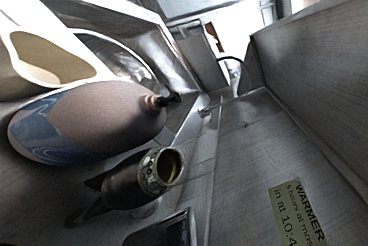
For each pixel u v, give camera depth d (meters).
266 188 0.303
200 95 0.758
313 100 0.327
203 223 0.261
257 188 0.308
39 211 0.139
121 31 0.534
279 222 0.240
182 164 0.227
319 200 0.255
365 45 0.152
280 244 0.215
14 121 0.133
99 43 0.425
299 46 0.294
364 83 0.172
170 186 0.192
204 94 0.837
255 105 0.682
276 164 0.350
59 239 0.144
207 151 0.446
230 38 2.466
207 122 0.629
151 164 0.174
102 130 0.148
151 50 0.635
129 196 0.156
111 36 0.552
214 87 0.901
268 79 0.766
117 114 0.158
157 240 0.180
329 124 0.297
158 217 0.258
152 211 0.221
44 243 0.134
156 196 0.176
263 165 0.358
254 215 0.263
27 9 0.190
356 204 0.235
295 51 0.321
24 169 0.140
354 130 0.224
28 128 0.131
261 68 0.828
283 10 2.261
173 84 0.741
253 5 2.326
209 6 2.187
